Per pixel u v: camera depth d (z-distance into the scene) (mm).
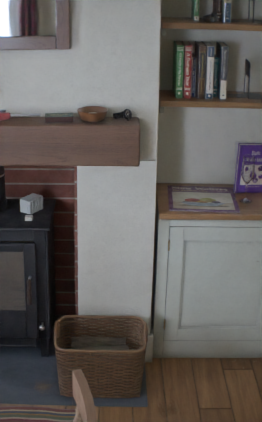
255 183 3182
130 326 3154
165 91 3124
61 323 3143
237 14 3020
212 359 3271
